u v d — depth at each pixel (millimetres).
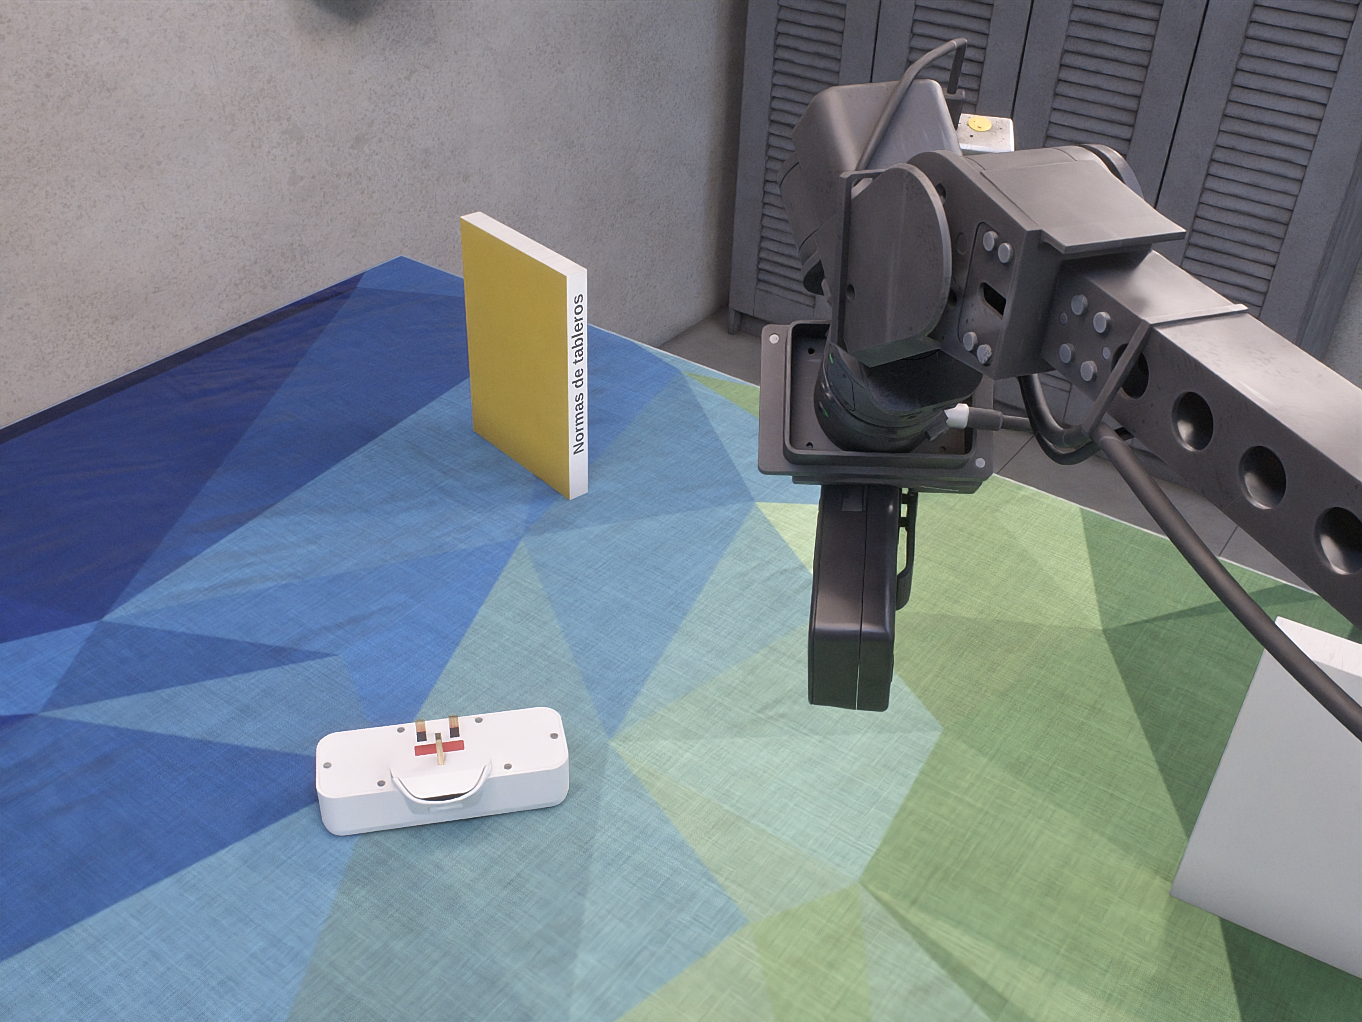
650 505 1204
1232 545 2431
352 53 1961
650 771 927
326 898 825
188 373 1375
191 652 1012
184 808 881
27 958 779
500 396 1233
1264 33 2093
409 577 1101
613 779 919
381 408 1330
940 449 583
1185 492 2577
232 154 1850
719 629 1060
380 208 2126
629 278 2803
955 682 1018
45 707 956
